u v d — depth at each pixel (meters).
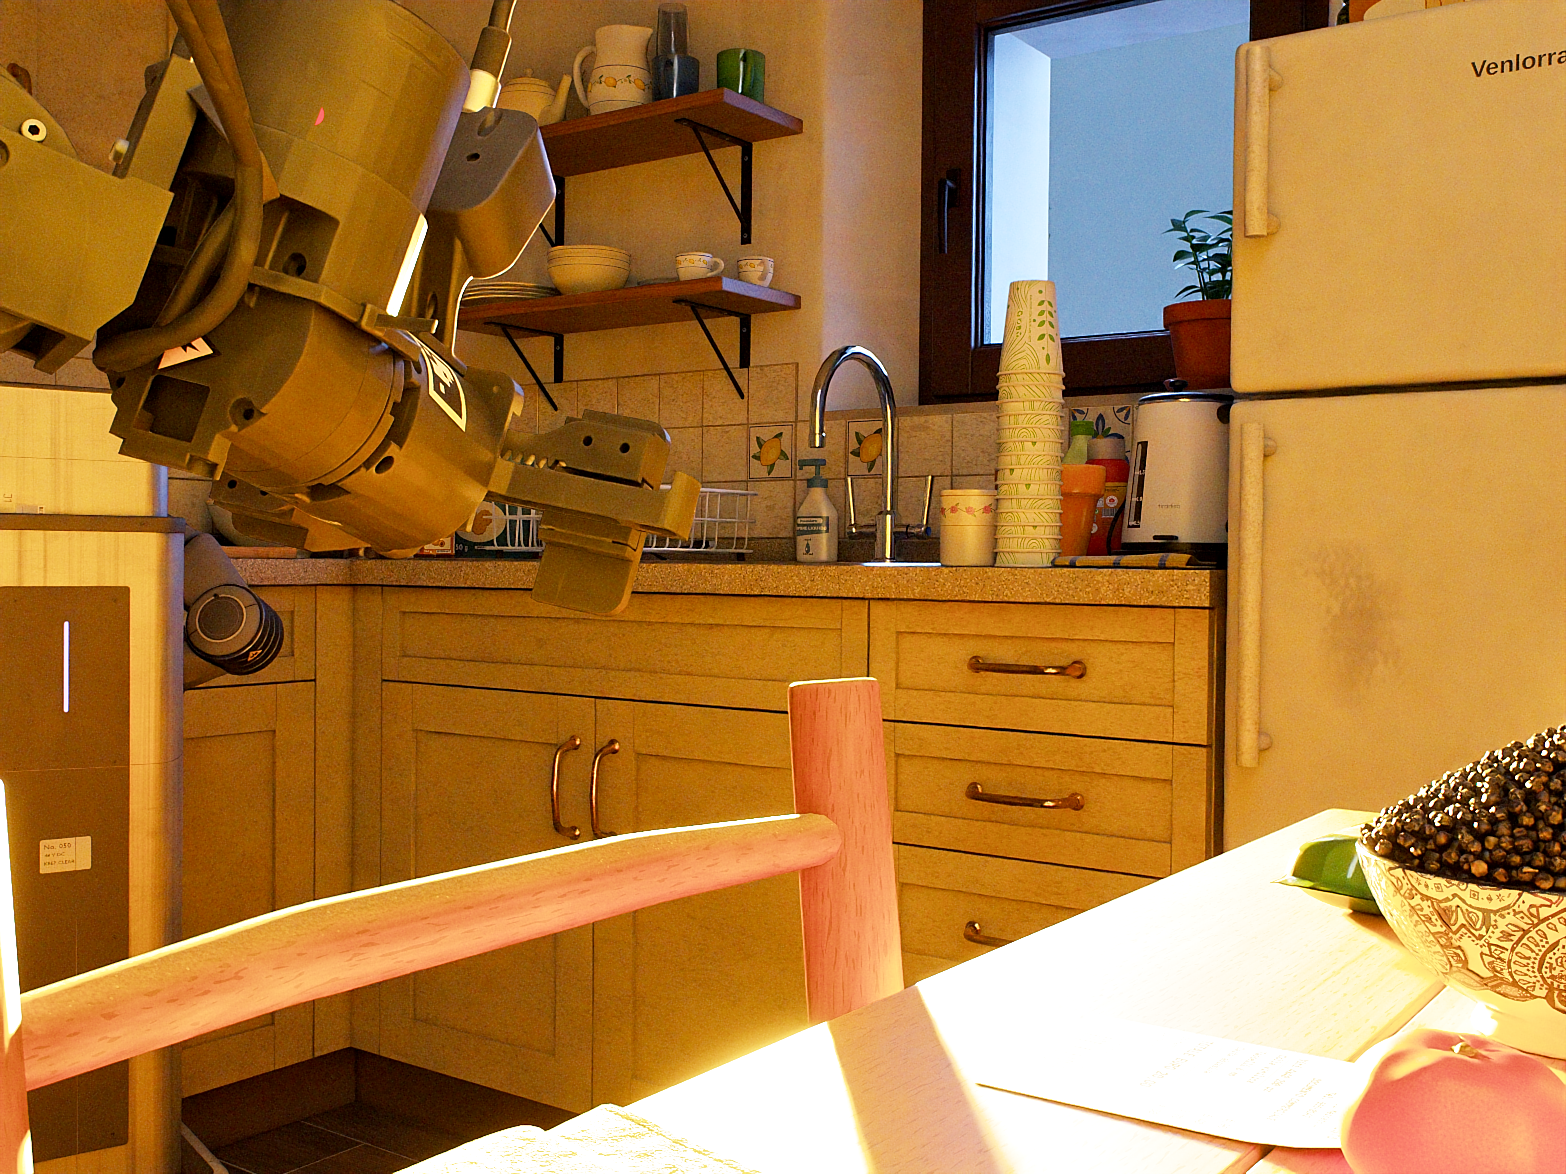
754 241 2.718
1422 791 0.507
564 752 2.160
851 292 2.677
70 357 0.357
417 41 0.372
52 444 1.509
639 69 2.702
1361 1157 0.346
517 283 2.802
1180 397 1.929
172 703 1.571
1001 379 1.815
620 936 2.138
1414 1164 0.333
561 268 2.718
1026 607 1.774
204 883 2.263
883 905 0.573
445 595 2.337
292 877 2.379
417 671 2.375
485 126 0.454
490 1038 2.299
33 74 2.302
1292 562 1.567
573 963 2.189
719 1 2.759
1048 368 1.790
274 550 2.356
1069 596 1.710
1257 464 1.530
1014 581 1.749
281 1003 0.386
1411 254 1.499
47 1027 0.321
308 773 2.399
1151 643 1.695
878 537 2.412
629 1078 2.130
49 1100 1.504
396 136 0.371
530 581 2.191
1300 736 1.564
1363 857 0.490
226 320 0.361
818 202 2.641
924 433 2.510
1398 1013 0.507
